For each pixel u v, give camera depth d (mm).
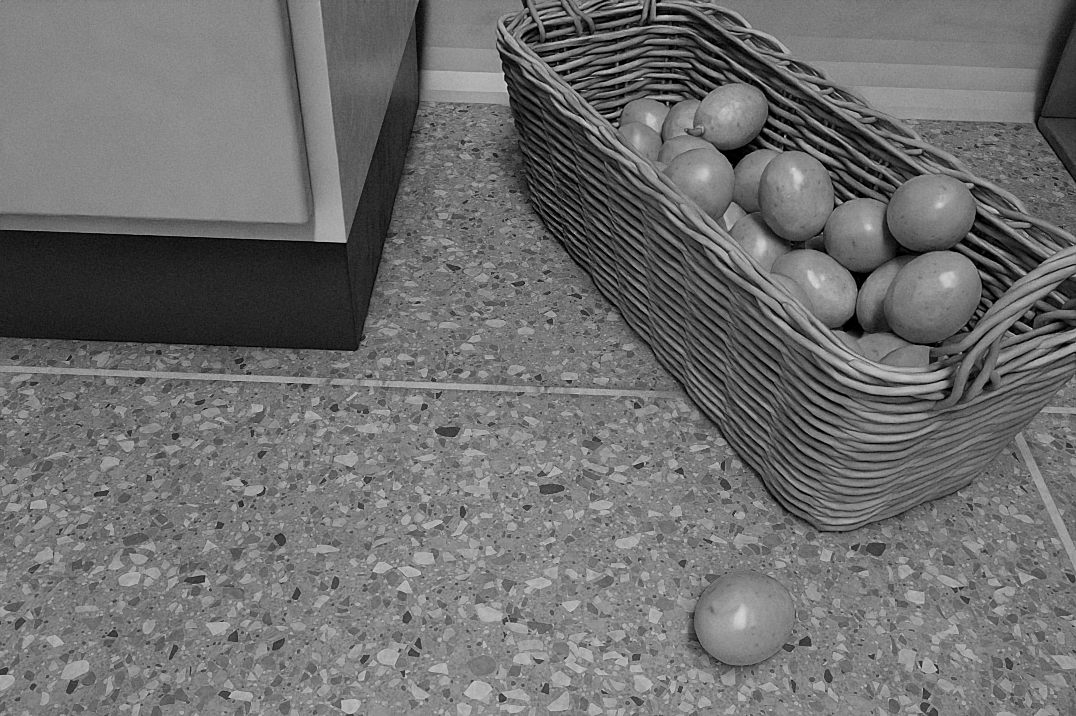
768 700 473
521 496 564
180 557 527
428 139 864
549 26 732
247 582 516
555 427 606
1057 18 890
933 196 525
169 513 549
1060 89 877
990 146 878
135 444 587
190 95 477
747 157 666
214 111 482
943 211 523
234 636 492
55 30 458
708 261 525
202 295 628
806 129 670
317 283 619
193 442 589
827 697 475
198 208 516
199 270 616
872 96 923
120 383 625
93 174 506
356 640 492
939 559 538
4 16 455
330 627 497
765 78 701
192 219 521
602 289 696
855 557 537
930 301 518
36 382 624
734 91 671
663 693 474
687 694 474
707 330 561
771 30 905
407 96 834
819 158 658
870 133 612
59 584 512
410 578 520
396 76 771
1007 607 516
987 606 516
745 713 468
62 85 475
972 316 572
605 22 752
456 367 644
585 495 566
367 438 595
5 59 468
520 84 693
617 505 561
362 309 664
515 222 771
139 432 594
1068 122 889
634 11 755
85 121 487
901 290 531
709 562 533
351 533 541
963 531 553
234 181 506
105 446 585
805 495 534
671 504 562
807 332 458
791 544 543
